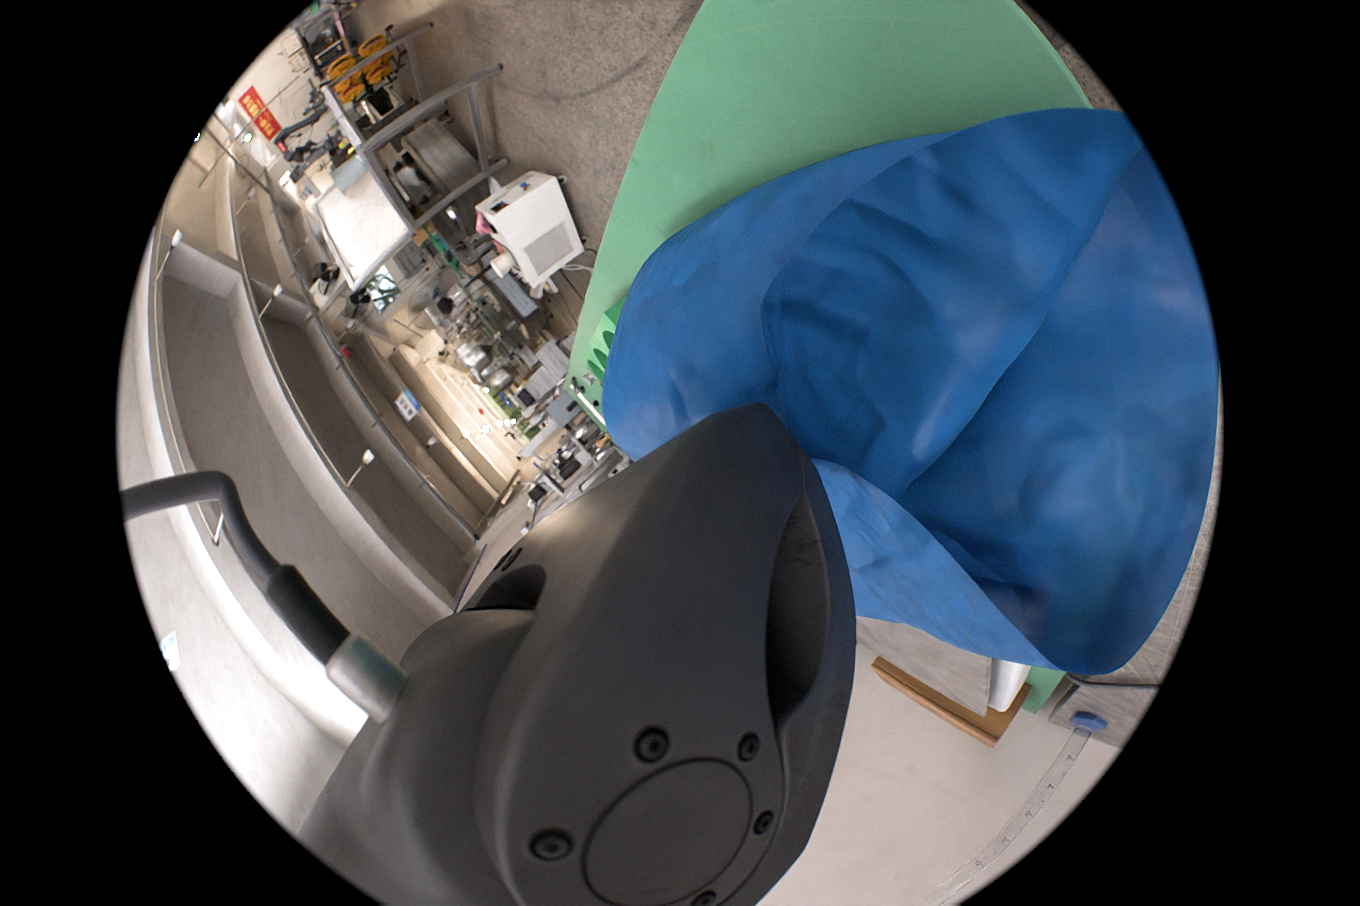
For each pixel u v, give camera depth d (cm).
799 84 6.5
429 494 454.8
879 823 18.6
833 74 5.5
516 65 97.5
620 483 6.1
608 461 258.4
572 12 57.6
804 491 8.1
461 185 198.2
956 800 13.8
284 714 53.5
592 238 208.1
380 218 167.2
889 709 35.6
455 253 216.6
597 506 5.8
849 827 20.9
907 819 16.4
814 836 22.4
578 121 117.3
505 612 5.4
